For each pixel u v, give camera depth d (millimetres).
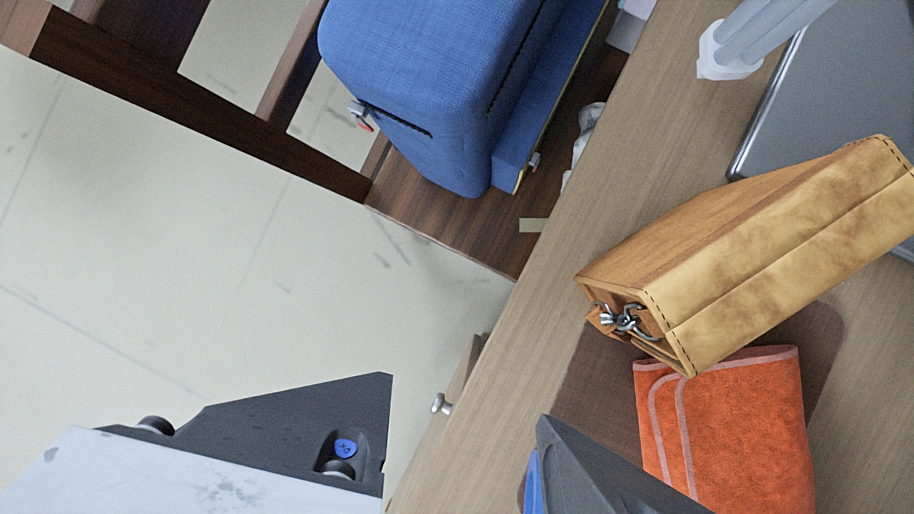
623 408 361
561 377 368
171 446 70
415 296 1130
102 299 1177
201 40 1158
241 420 84
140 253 1170
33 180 1186
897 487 353
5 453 1196
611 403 361
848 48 332
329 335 1143
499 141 465
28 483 56
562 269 367
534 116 463
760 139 337
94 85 270
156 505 59
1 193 1192
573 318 367
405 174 676
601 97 659
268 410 90
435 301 1127
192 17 318
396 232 1132
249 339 1155
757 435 336
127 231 1172
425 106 273
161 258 1167
